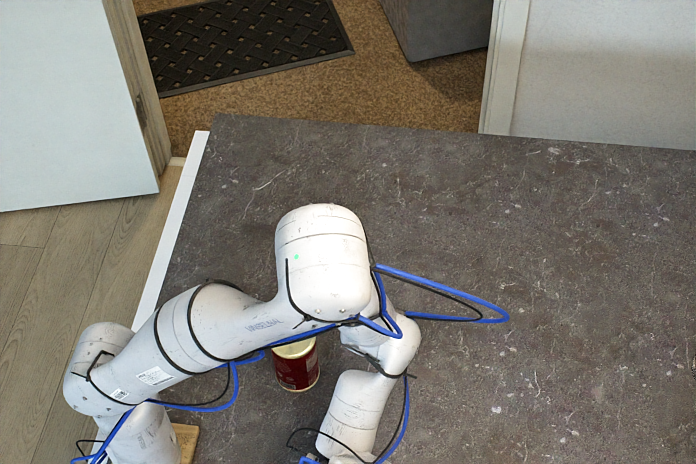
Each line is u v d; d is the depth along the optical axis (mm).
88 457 1399
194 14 3155
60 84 2295
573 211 1683
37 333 2397
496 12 2146
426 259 1627
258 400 1467
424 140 1803
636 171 1738
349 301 852
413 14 2814
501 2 2064
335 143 1805
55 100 2334
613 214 1676
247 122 1847
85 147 2481
